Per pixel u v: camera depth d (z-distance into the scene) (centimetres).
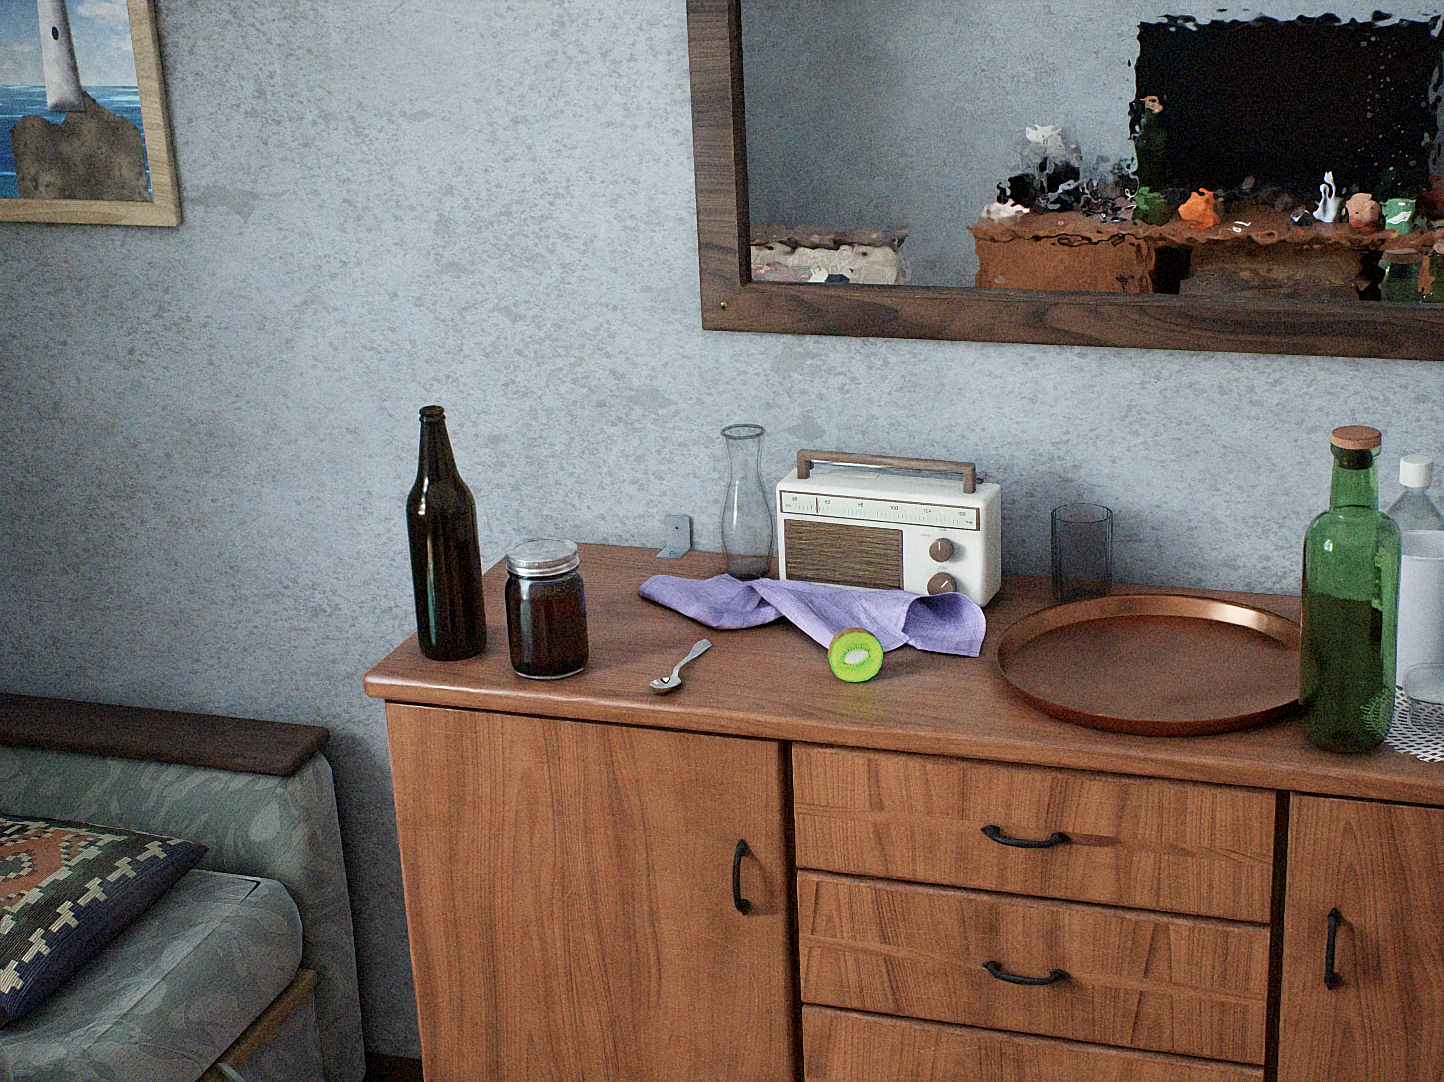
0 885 261.7
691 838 232.5
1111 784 215.2
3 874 264.0
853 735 220.6
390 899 301.4
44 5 271.0
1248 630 237.0
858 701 225.0
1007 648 233.4
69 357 288.2
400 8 257.3
